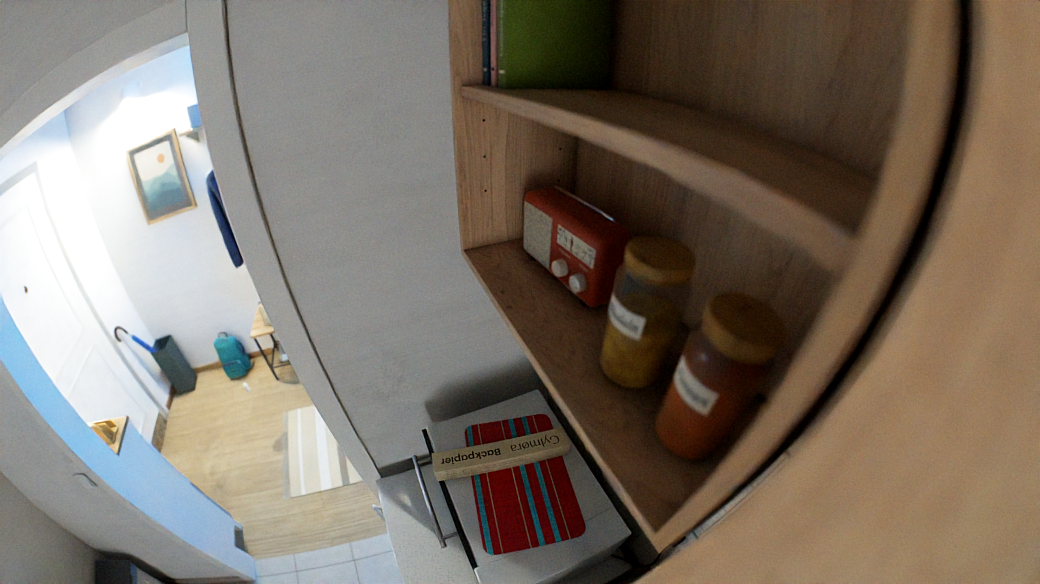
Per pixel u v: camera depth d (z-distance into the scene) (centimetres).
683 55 38.5
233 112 40.7
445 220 69.1
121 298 160.1
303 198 54.8
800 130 28.1
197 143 153.2
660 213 51.9
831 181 18.0
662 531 26.6
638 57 45.7
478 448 76.8
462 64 50.2
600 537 63.7
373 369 81.3
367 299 70.9
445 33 49.7
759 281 38.3
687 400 30.4
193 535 90.6
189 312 202.1
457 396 98.9
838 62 21.3
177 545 85.0
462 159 59.4
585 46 45.0
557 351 47.9
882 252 9.1
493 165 62.4
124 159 130.2
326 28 41.7
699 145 20.7
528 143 62.7
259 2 34.4
